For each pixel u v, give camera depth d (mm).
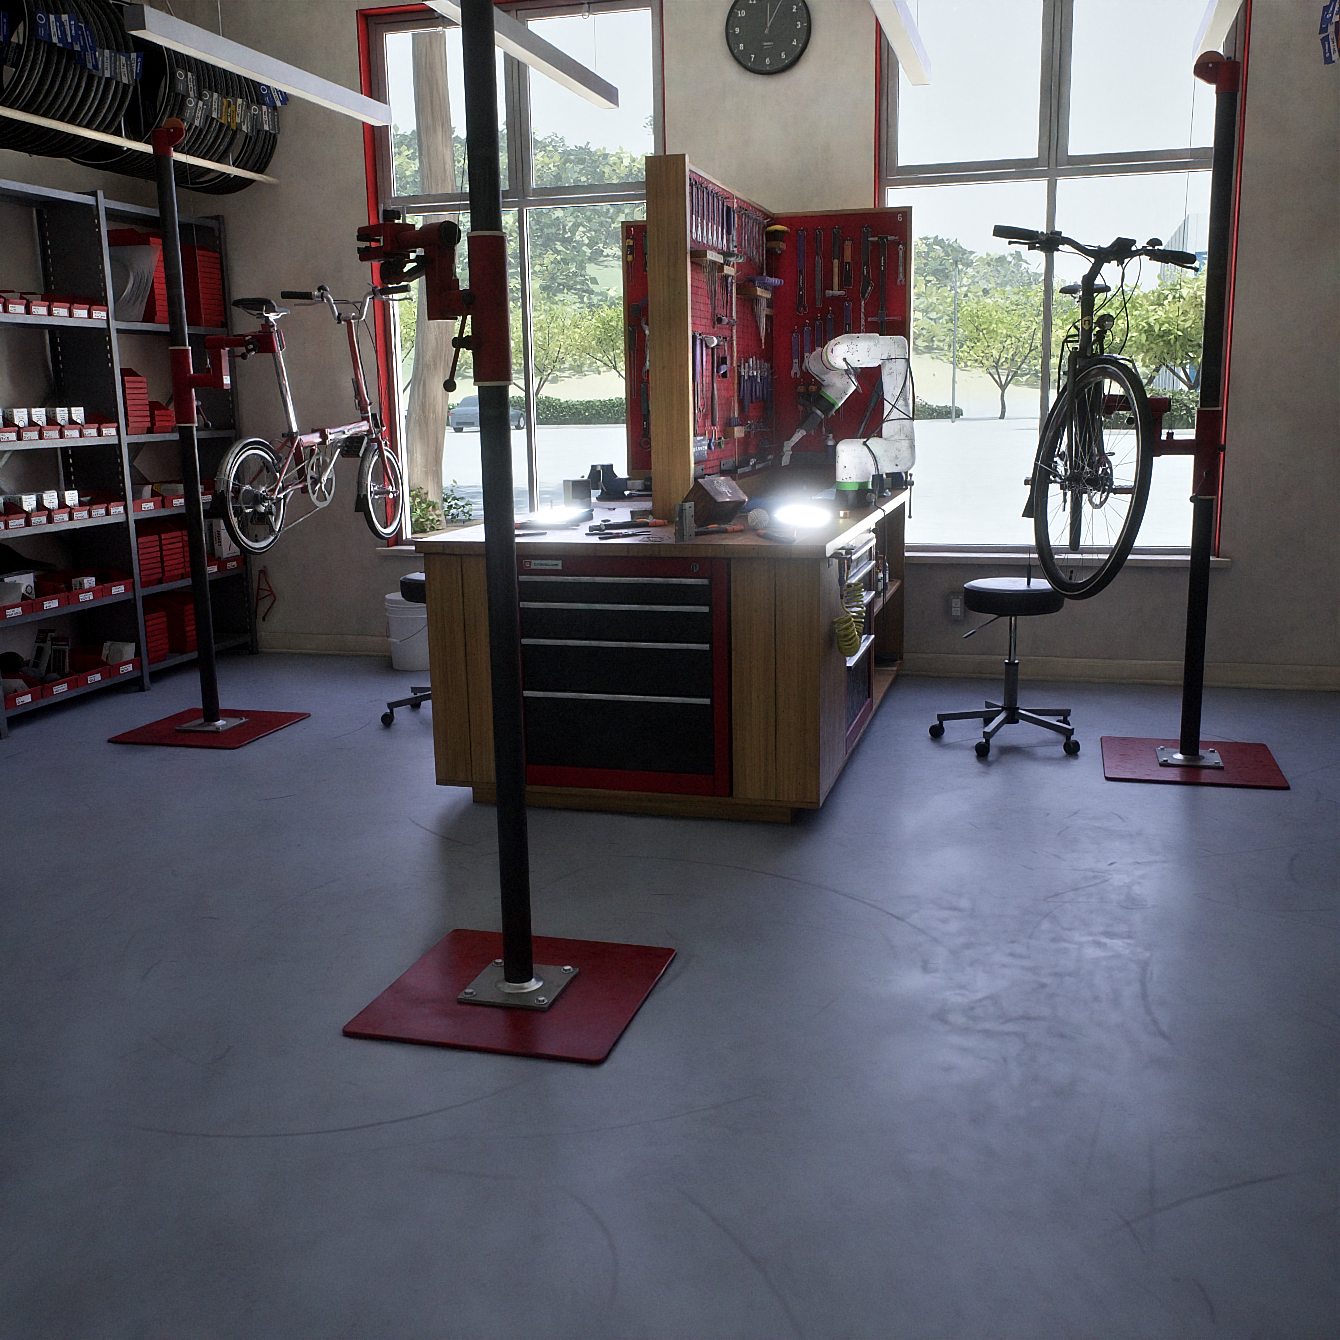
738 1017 2944
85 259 6040
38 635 6009
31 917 3594
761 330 5599
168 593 6878
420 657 6731
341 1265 2127
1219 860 3856
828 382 5686
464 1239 2187
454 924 3493
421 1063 2767
